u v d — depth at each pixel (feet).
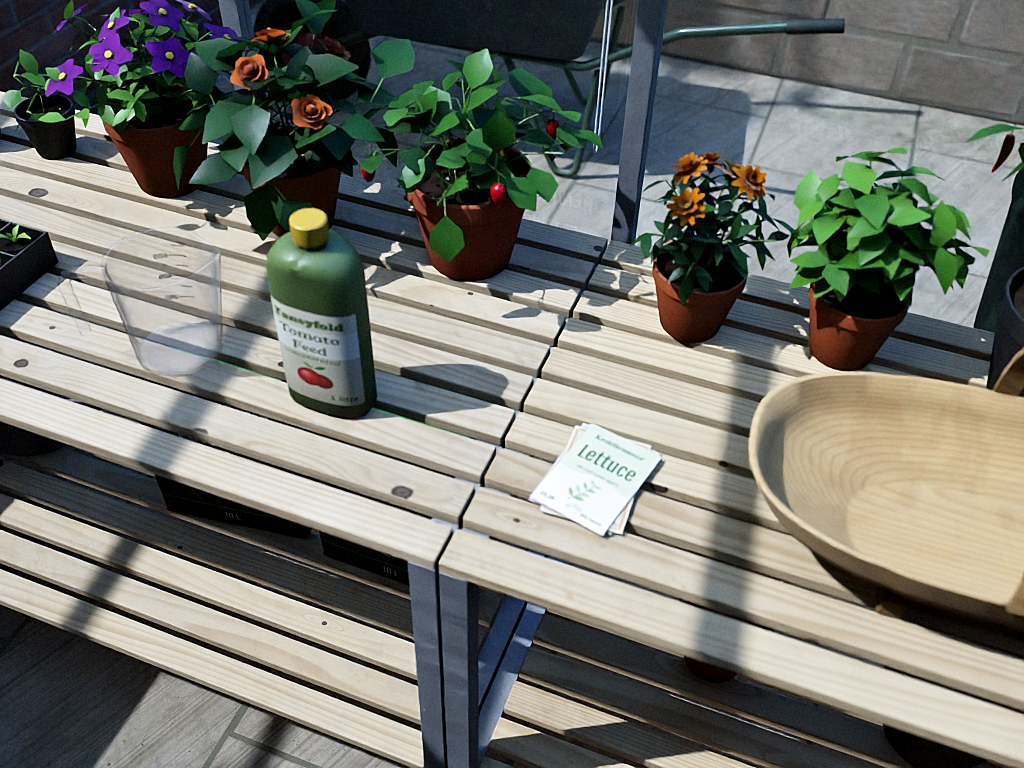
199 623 4.694
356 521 3.229
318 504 3.275
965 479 3.268
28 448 5.360
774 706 4.467
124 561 4.935
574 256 4.339
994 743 2.737
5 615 5.931
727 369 3.800
